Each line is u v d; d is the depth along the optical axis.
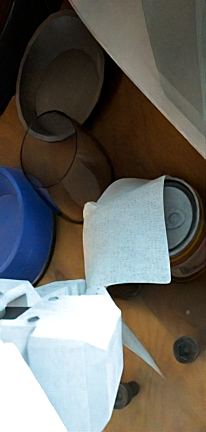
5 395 0.070
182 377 0.346
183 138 0.348
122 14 0.242
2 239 0.429
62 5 0.406
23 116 0.401
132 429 0.367
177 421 0.348
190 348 0.296
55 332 0.099
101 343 0.101
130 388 0.324
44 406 0.081
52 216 0.400
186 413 0.344
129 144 0.372
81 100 0.392
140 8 0.237
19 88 0.402
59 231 0.406
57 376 0.100
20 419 0.071
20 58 0.435
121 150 0.375
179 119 0.225
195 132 0.221
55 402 0.104
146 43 0.235
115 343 0.118
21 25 0.415
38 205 0.386
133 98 0.370
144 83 0.235
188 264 0.267
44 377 0.101
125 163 0.373
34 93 0.415
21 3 0.404
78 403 0.102
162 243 0.197
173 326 0.350
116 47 0.244
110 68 0.382
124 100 0.374
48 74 0.410
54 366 0.099
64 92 0.401
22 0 0.404
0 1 0.393
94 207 0.245
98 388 0.103
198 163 0.342
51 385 0.102
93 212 0.237
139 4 0.237
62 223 0.404
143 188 0.238
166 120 0.356
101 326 0.108
